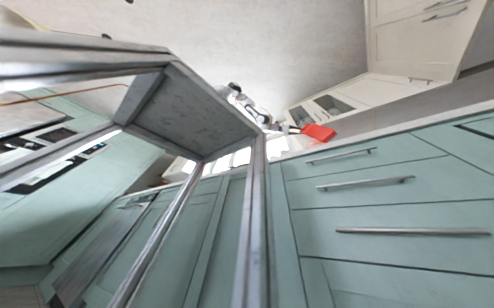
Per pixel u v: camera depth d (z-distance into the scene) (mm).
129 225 918
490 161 287
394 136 441
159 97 360
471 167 295
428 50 750
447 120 386
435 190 296
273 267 163
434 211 274
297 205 432
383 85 1021
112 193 1658
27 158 256
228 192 672
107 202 1585
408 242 261
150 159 2226
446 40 658
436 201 283
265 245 173
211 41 1300
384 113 916
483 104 363
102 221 1351
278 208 458
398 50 907
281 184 530
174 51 1390
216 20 1173
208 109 383
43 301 844
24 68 100
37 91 1569
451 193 281
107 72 166
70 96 1948
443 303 201
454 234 241
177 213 398
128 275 283
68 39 131
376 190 353
